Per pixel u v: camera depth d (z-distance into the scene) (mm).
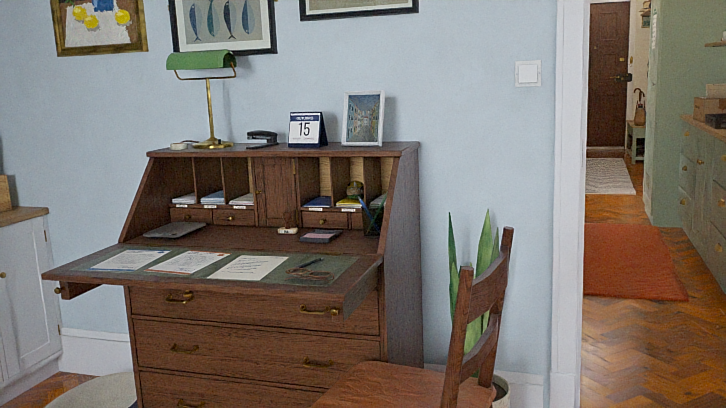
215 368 2083
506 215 2177
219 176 2431
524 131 2103
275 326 1983
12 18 2637
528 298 2211
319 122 2135
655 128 4854
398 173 1958
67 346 2883
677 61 4717
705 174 3868
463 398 1606
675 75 4740
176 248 1992
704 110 4083
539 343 2231
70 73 2604
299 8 2229
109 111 2583
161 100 2499
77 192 2715
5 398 2650
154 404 2192
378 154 1980
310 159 2240
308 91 2306
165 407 2180
